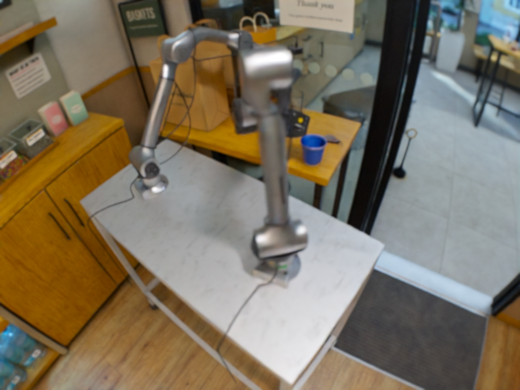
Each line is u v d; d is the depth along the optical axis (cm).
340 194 134.4
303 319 61.9
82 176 118.9
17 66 103.2
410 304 143.3
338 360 131.9
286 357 57.1
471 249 158.0
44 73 116.5
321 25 93.8
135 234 83.7
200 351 143.9
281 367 55.9
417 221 178.4
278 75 39.8
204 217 84.6
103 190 99.2
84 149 114.4
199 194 91.1
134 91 170.5
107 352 147.4
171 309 161.1
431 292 145.3
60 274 126.0
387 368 124.6
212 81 102.4
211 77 101.0
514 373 104.6
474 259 153.2
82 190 121.6
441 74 335.6
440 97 288.4
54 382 137.0
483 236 162.4
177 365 140.2
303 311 63.1
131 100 171.7
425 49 360.8
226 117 118.8
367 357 130.0
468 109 269.0
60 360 145.5
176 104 112.5
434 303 140.8
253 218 82.1
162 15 116.6
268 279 68.1
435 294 144.1
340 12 86.0
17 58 101.5
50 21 94.4
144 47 143.2
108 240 112.9
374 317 142.5
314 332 59.7
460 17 300.2
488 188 188.9
